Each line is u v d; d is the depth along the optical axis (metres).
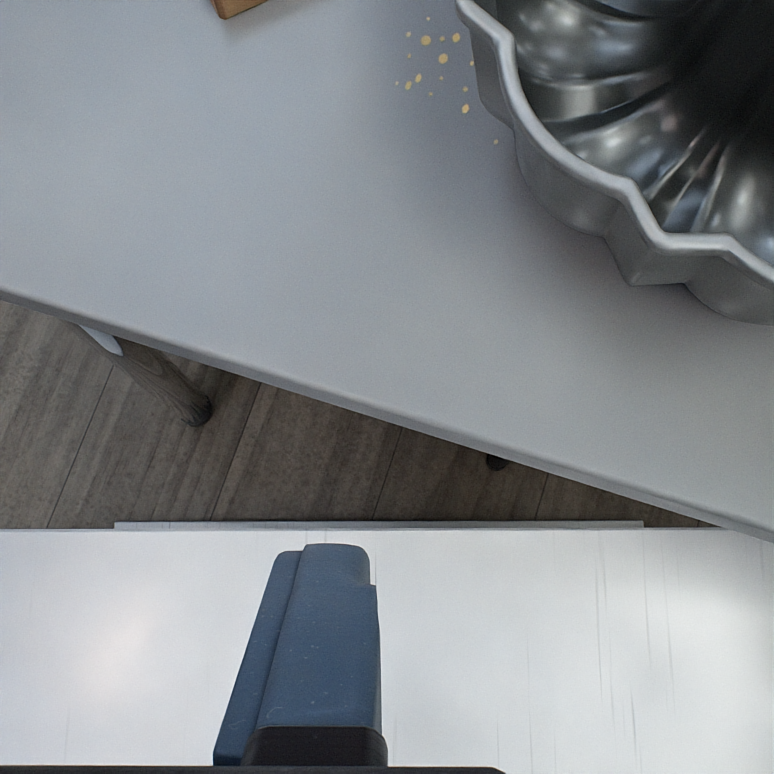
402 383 0.369
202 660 0.473
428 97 0.398
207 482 1.107
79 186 0.392
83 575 0.485
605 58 0.392
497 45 0.292
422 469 1.104
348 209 0.387
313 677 0.085
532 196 0.386
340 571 0.108
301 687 0.084
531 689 0.466
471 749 0.460
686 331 0.371
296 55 0.405
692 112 0.369
